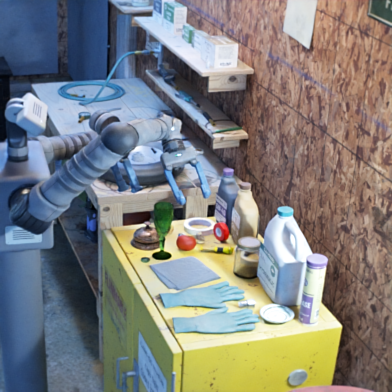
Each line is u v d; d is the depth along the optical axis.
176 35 3.737
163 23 3.838
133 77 4.883
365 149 2.587
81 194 4.370
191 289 2.686
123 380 2.838
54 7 6.313
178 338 2.464
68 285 4.379
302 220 3.061
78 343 3.914
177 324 2.506
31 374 3.012
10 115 2.585
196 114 3.623
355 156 2.650
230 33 3.486
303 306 2.523
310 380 2.622
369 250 2.635
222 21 3.552
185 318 2.536
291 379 2.583
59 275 4.466
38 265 2.847
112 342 3.148
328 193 2.849
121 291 2.907
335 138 2.758
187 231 3.060
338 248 2.827
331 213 2.845
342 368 2.891
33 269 2.827
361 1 2.496
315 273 2.457
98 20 5.461
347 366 2.854
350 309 2.793
